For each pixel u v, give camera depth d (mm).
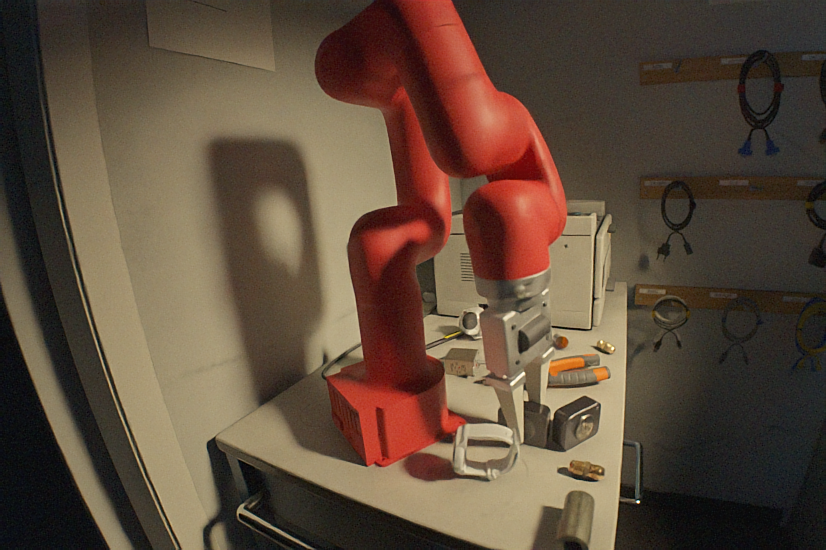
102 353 397
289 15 608
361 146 813
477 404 544
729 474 1097
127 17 387
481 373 629
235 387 565
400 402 433
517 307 376
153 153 439
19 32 323
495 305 387
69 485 1489
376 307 436
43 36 309
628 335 1158
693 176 966
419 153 505
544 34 1045
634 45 946
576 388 556
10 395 2309
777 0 755
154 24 415
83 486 481
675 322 1082
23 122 362
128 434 422
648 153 1006
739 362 1017
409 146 507
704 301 1011
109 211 390
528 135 378
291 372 668
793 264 893
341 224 771
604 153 1061
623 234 1094
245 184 566
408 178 520
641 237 1072
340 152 755
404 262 429
